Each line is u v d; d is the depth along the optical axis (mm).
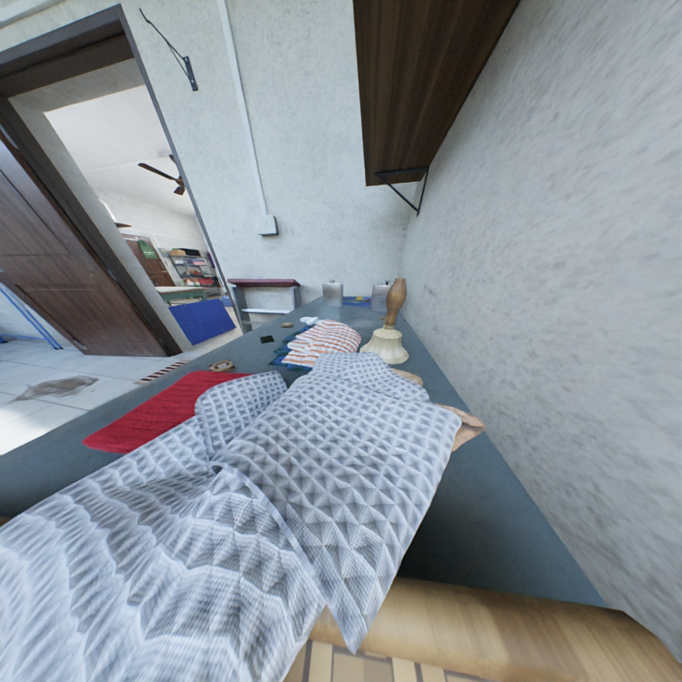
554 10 153
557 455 113
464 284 249
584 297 109
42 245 1109
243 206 825
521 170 170
